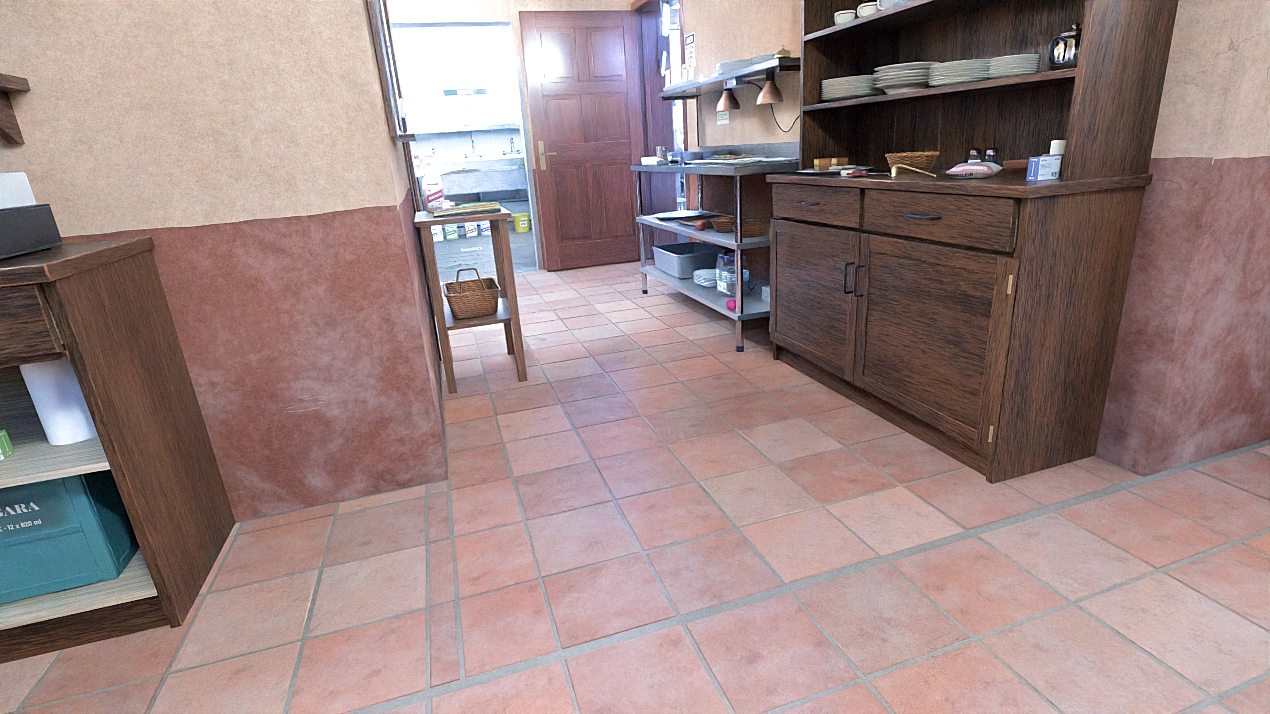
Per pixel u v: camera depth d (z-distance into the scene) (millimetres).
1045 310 1727
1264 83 1540
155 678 1346
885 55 2568
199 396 1800
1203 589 1393
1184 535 1576
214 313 1753
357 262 1832
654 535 1732
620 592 1518
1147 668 1205
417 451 2051
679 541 1701
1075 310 1765
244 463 1891
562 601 1501
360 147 1751
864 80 2433
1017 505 1752
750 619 1404
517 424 2505
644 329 3685
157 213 1645
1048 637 1297
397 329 1922
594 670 1294
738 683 1240
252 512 1940
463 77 8307
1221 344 1781
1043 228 1640
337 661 1363
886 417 2314
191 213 1669
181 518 1586
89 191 1586
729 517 1795
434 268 2698
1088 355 1835
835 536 1673
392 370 1952
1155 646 1253
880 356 2238
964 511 1742
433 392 2094
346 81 1696
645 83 5464
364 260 1837
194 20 1555
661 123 5621
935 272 1924
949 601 1415
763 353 3136
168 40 1550
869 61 2663
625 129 5492
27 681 1357
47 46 1481
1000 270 1690
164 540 1484
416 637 1417
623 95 5408
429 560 1693
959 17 2194
